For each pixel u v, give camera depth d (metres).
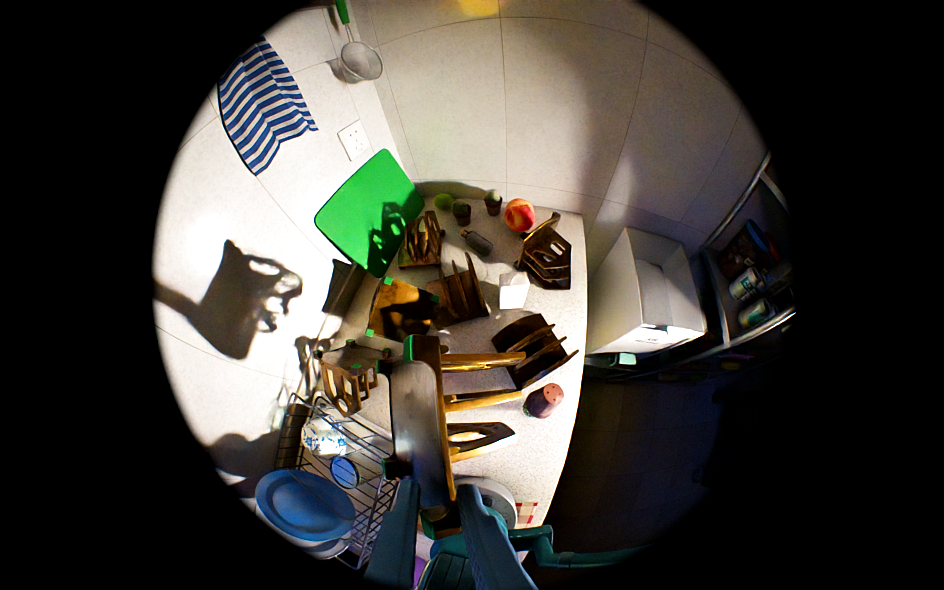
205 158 0.085
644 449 0.678
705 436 0.532
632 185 0.421
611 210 0.518
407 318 0.390
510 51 0.249
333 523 0.123
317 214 0.341
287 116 0.172
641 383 0.913
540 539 0.121
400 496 0.059
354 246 0.431
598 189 0.479
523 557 0.135
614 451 0.732
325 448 0.240
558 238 0.432
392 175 0.517
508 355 0.142
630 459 0.671
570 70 0.250
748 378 0.558
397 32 0.222
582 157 0.420
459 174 0.582
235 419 0.146
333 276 0.428
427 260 0.503
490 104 0.373
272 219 0.246
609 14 0.105
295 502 0.119
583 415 0.898
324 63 0.196
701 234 0.411
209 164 0.096
